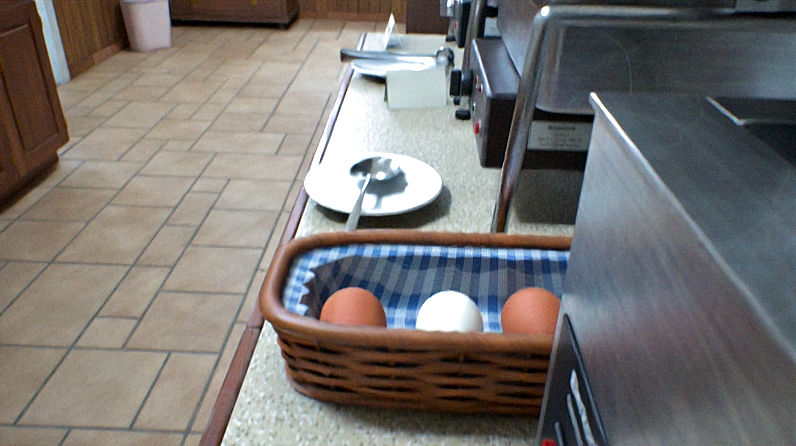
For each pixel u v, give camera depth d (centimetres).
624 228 19.2
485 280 44.8
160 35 456.6
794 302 11.6
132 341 177.4
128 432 148.9
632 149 18.3
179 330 182.2
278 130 324.8
